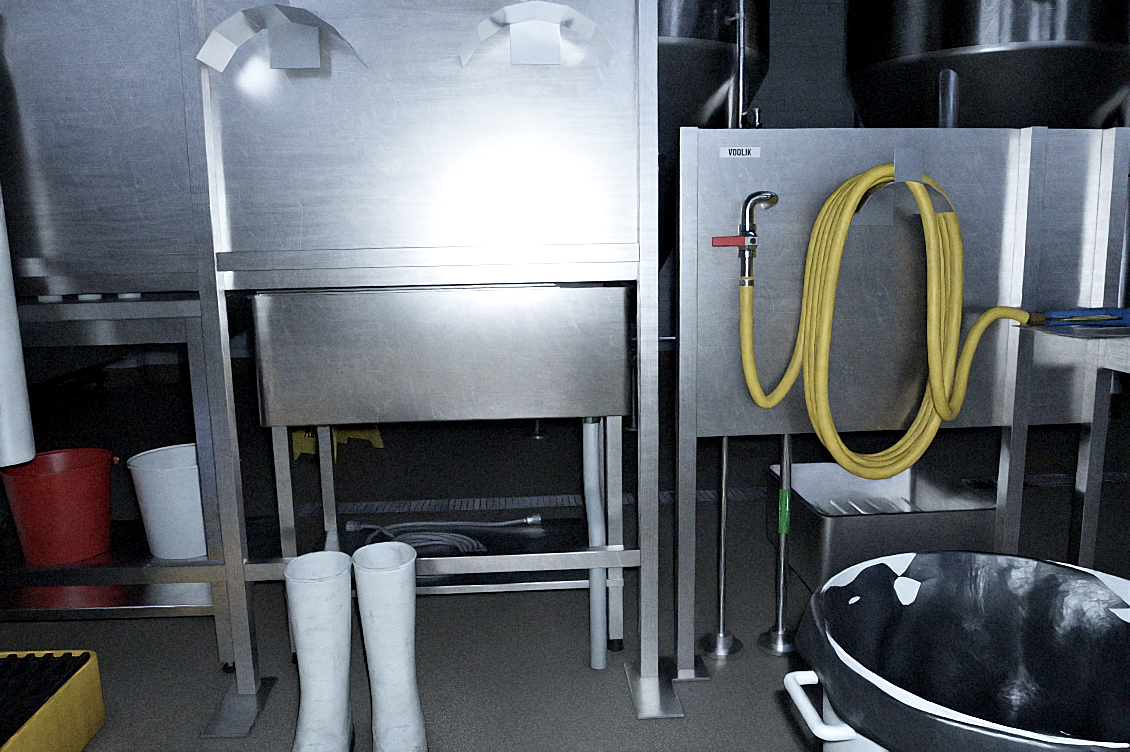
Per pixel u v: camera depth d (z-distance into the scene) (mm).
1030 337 1839
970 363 1803
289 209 1714
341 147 1700
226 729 1706
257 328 1834
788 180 1789
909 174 1632
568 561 1837
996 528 1943
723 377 1853
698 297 1820
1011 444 1878
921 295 1849
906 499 2441
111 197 1688
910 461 1775
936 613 1004
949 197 1816
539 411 1902
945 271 1754
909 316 1855
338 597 1553
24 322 1795
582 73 1704
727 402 1863
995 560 995
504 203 1738
